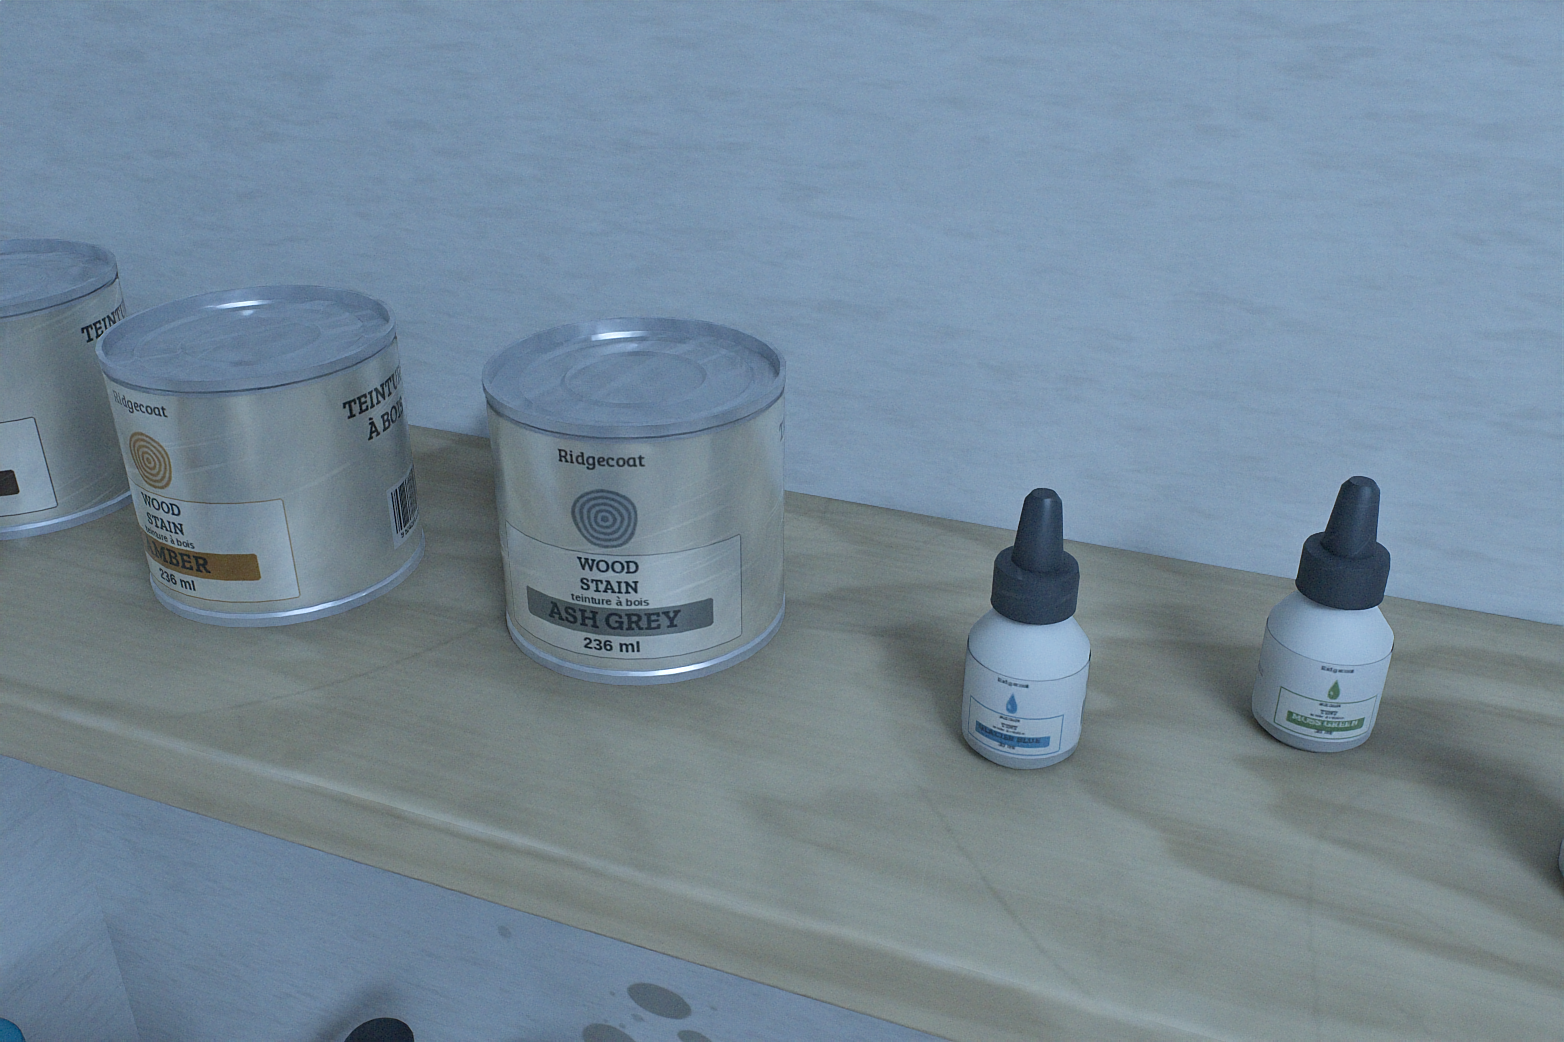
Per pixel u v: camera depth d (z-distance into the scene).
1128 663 0.391
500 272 0.499
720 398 0.371
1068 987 0.284
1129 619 0.412
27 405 0.441
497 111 0.472
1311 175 0.386
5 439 0.441
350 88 0.489
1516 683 0.383
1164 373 0.425
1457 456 0.404
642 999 0.644
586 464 0.351
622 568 0.364
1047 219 0.418
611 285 0.485
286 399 0.380
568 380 0.382
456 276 0.507
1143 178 0.403
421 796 0.338
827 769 0.347
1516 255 0.375
